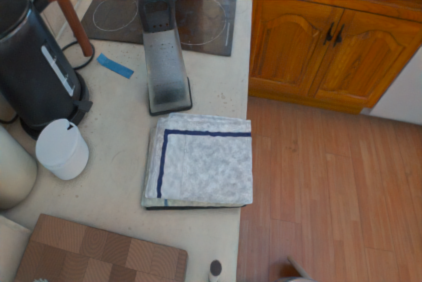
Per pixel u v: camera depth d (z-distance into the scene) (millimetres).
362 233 1347
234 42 679
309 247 1313
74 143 456
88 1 767
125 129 552
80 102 535
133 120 563
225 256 436
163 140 486
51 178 499
